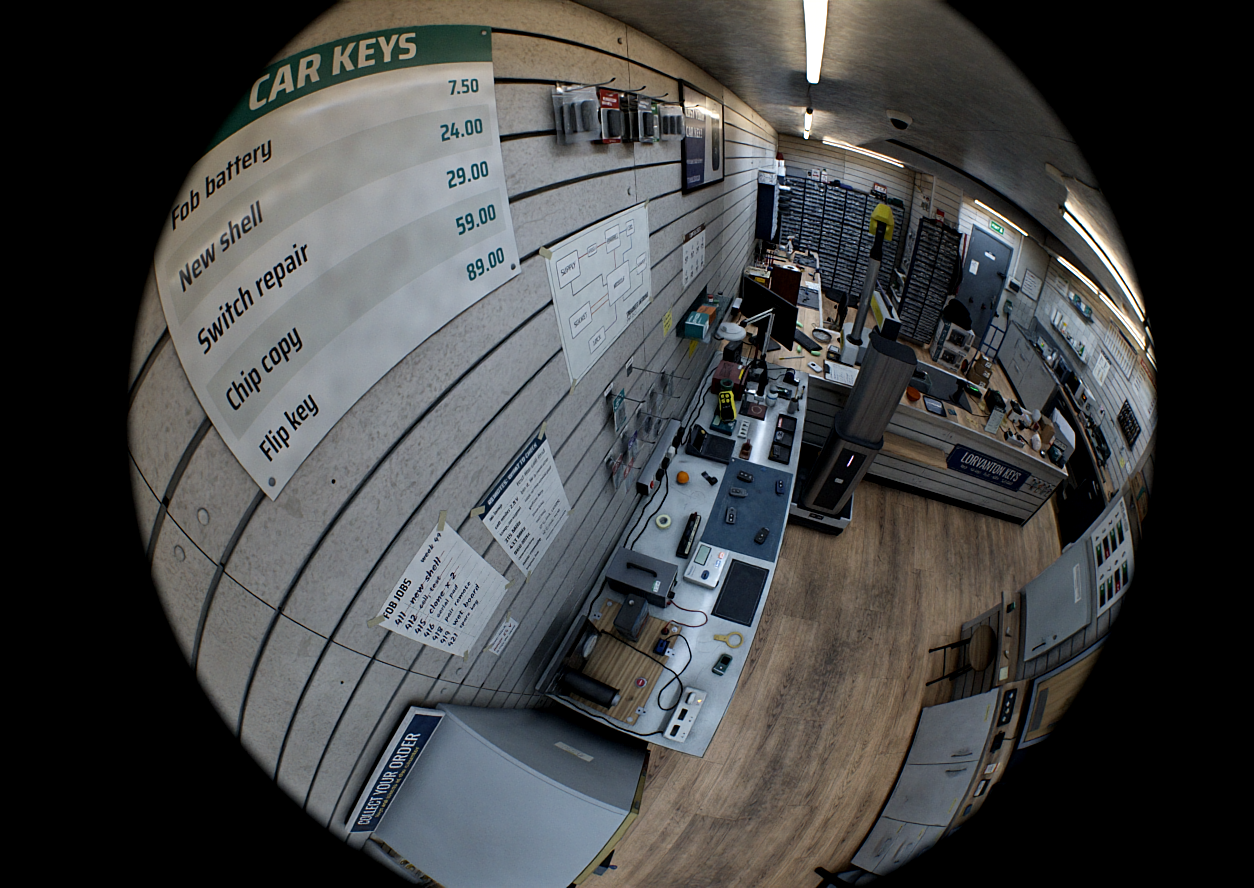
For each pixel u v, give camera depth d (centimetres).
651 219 82.9
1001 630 75.8
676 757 116.6
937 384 190.7
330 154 14.0
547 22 24.4
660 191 82.4
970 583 151.4
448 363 40.6
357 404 28.7
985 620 107.3
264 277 13.5
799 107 123.4
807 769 96.6
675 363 138.0
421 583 41.6
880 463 218.0
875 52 25.6
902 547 189.8
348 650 26.5
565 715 104.3
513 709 74.3
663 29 40.9
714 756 114.9
